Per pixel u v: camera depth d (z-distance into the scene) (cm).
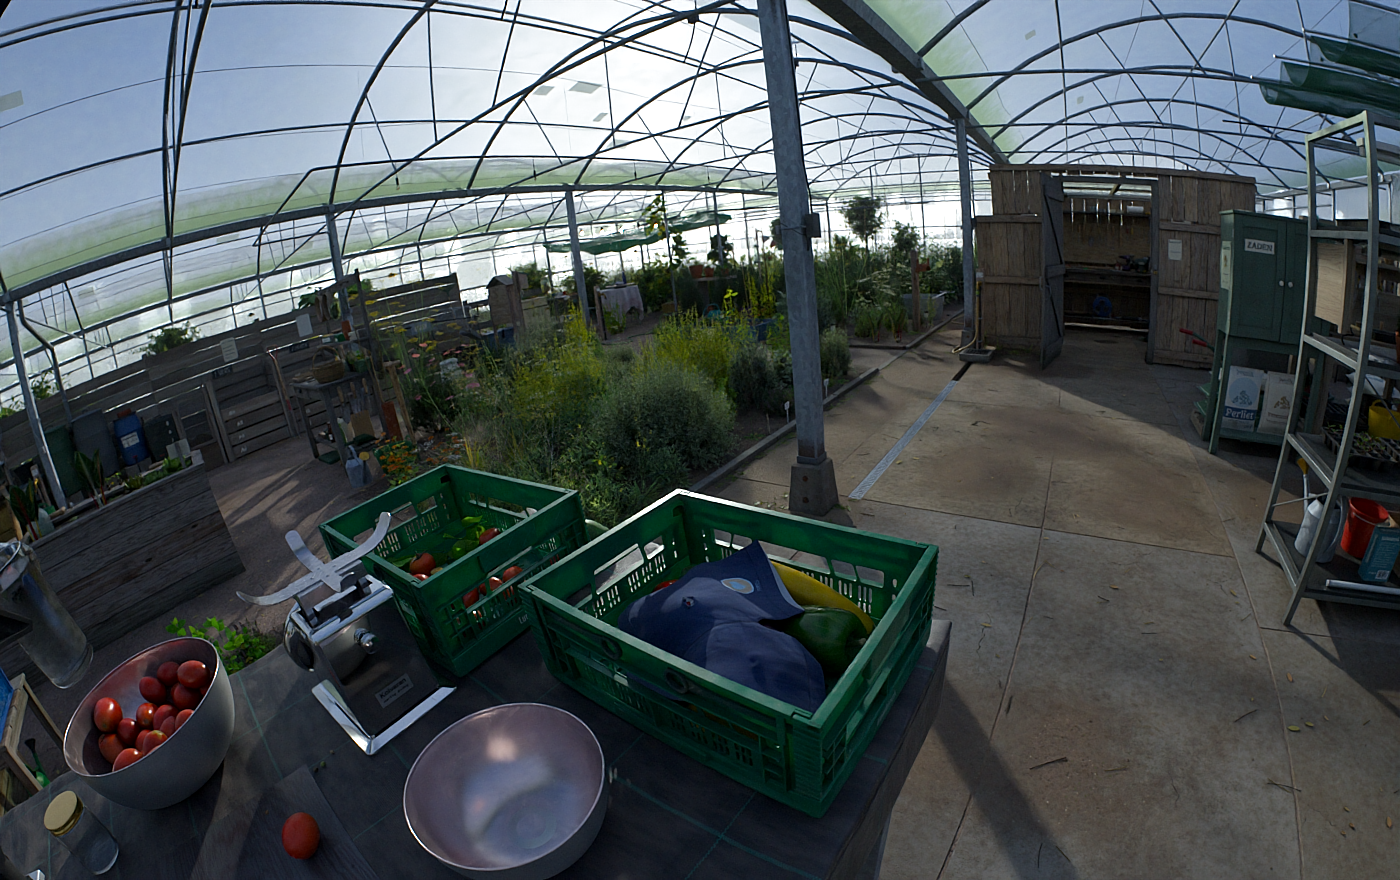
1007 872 90.8
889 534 239.4
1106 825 93.8
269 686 61.8
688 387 380.4
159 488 198.6
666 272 1018.9
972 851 98.4
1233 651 130.2
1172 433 305.0
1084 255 657.2
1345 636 113.2
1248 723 103.4
